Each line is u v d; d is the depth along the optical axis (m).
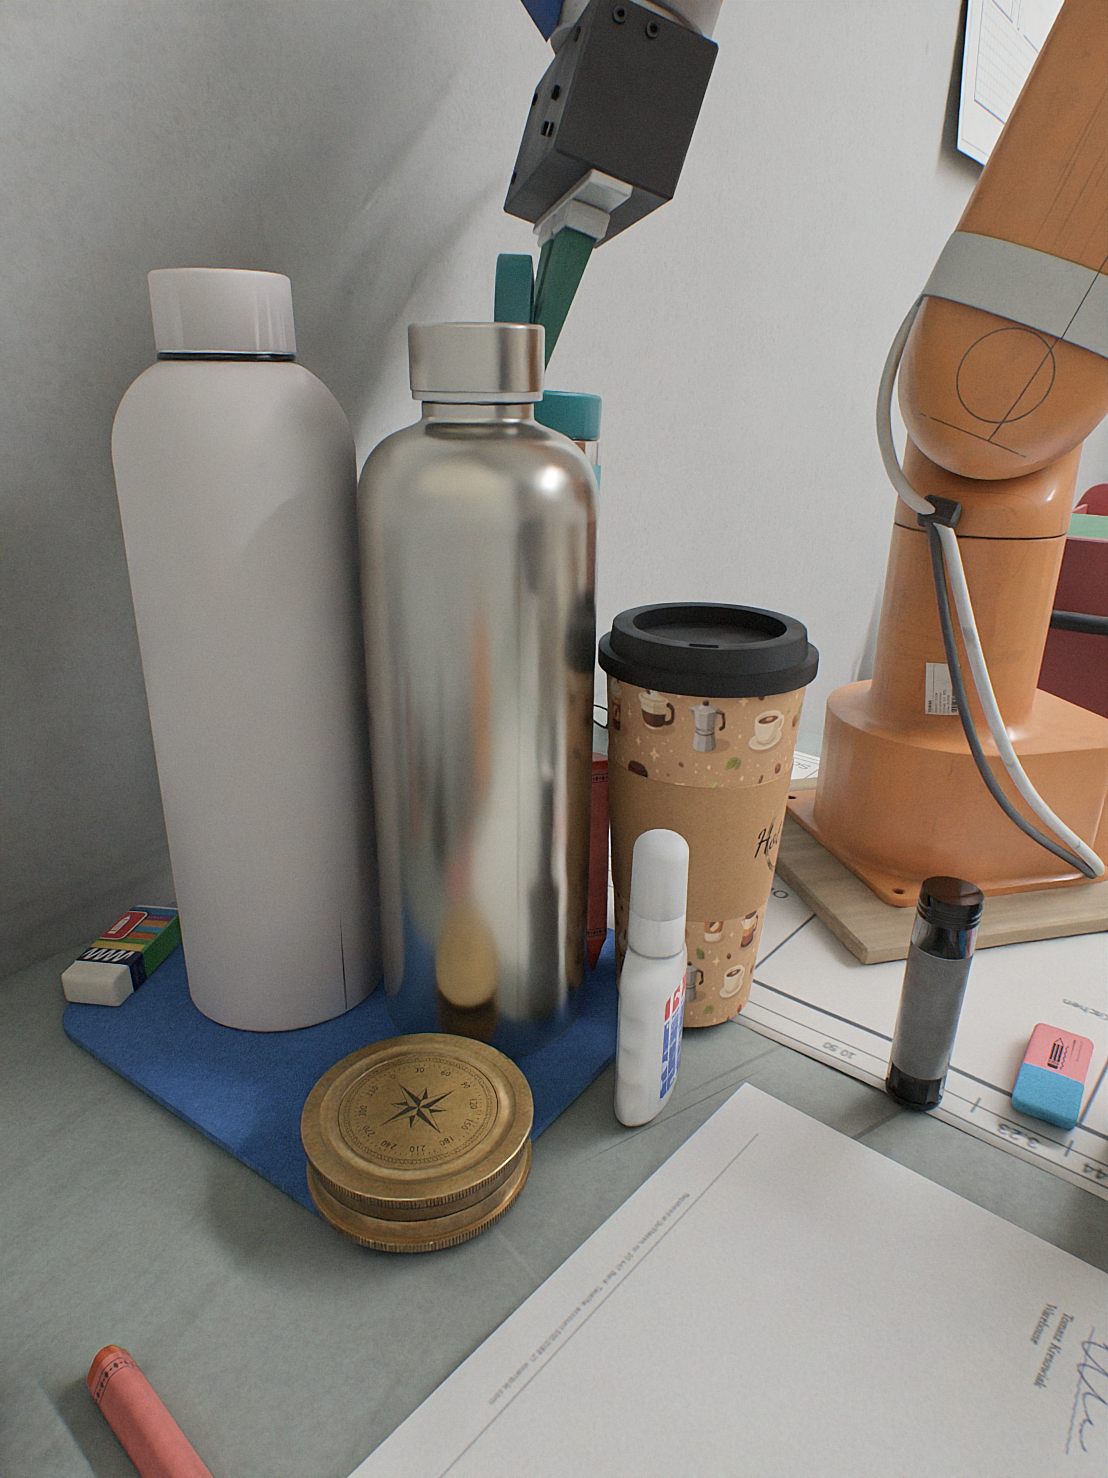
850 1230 0.303
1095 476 2.381
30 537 0.411
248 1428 0.247
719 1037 0.394
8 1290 0.283
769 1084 0.369
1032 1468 0.238
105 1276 0.288
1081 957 0.450
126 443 0.314
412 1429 0.245
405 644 0.316
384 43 0.493
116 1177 0.323
